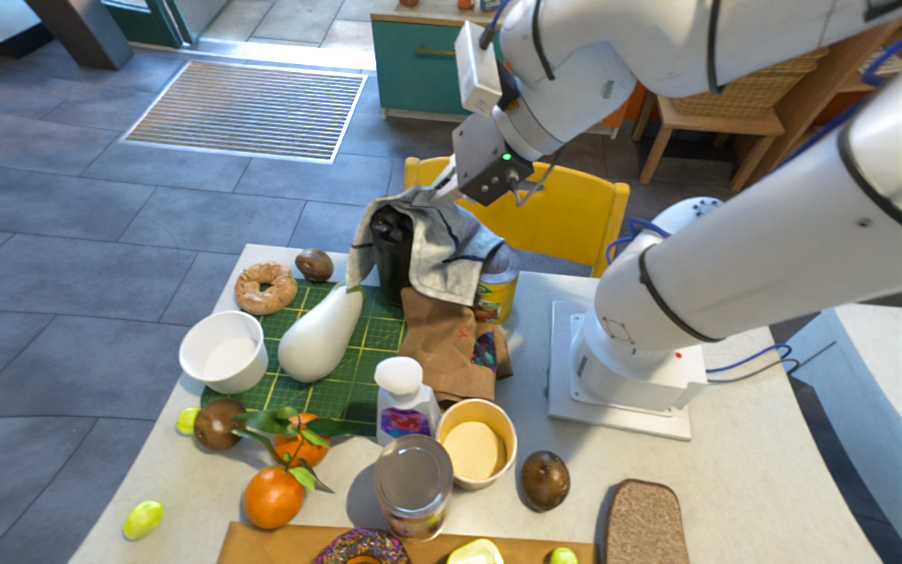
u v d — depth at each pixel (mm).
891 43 1751
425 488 447
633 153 2125
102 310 1556
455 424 579
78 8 2207
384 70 2016
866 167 218
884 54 302
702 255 292
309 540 515
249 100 2283
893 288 241
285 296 678
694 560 516
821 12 273
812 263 245
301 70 2454
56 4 2191
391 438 551
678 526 504
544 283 735
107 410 1359
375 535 494
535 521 533
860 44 1556
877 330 701
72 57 2362
